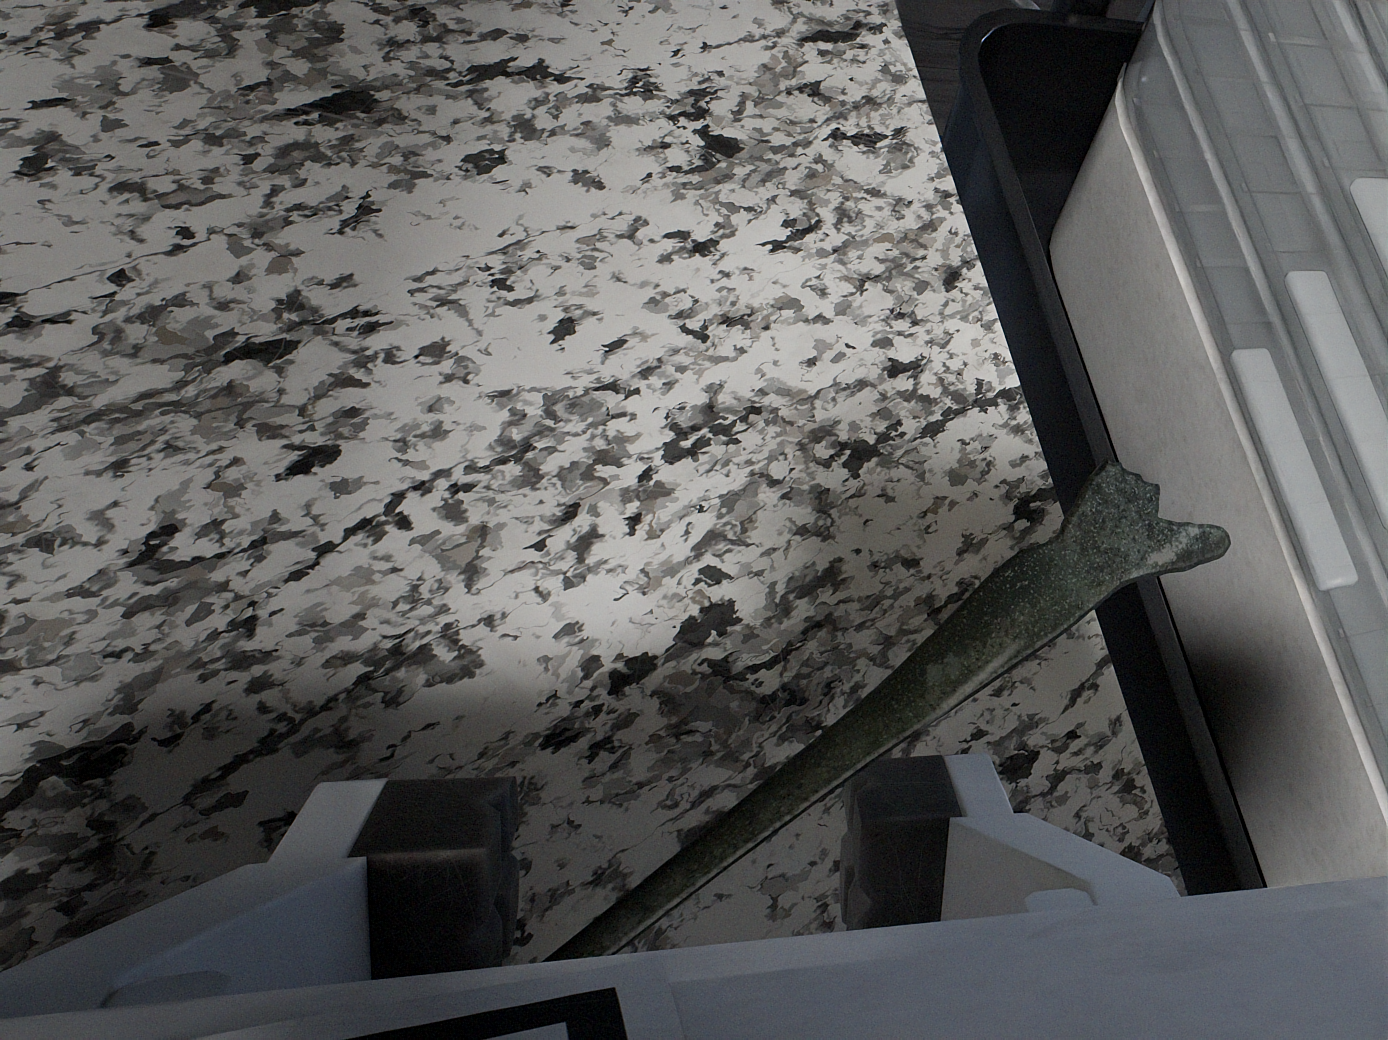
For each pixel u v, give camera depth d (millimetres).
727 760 224
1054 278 451
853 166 292
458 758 204
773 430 255
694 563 236
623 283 253
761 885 218
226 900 91
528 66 263
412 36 253
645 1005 75
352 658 203
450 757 204
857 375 269
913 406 273
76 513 194
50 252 207
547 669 216
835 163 290
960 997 81
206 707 191
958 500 268
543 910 201
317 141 235
